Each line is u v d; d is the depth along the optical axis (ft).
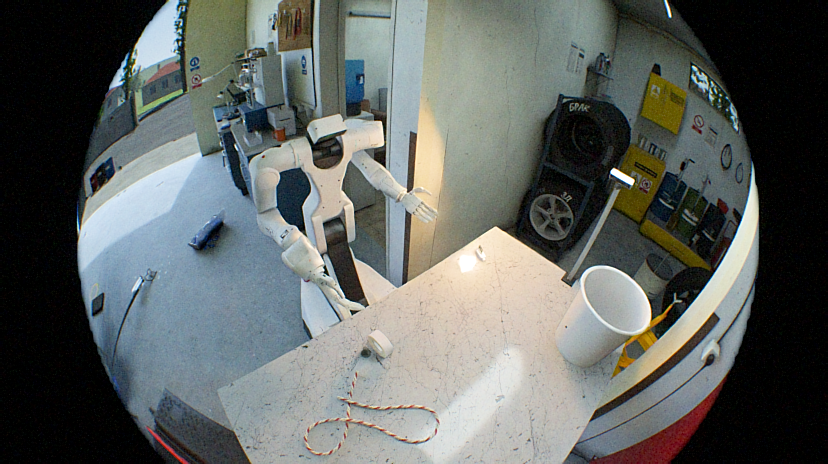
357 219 8.578
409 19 2.923
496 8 3.422
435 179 4.603
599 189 7.658
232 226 7.828
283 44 6.348
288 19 5.180
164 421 2.649
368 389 2.251
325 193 3.320
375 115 12.163
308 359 2.414
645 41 6.841
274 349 4.869
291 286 6.240
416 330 2.815
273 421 1.843
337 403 2.103
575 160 6.682
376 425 1.982
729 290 1.165
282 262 6.835
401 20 3.025
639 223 9.973
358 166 4.049
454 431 1.977
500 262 3.737
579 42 5.858
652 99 7.541
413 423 2.025
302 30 5.132
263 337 5.038
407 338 2.729
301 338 5.179
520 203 8.431
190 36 7.918
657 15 4.427
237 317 5.298
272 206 3.136
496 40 3.865
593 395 2.165
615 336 1.955
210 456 2.603
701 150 6.894
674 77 6.573
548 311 3.081
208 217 8.103
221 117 8.999
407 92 3.565
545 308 3.118
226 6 8.315
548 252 7.951
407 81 3.471
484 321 2.950
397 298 3.138
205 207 8.571
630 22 6.861
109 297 4.360
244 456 2.931
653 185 8.691
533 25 4.224
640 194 9.338
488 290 3.320
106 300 4.200
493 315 3.021
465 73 3.872
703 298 1.737
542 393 2.250
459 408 2.155
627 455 2.020
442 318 2.958
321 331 4.091
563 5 4.443
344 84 5.893
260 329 5.177
